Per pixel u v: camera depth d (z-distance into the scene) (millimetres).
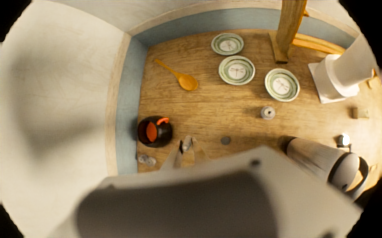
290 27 119
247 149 289
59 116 197
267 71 260
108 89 324
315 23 103
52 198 139
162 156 401
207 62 332
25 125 107
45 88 149
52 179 160
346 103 135
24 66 73
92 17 185
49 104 167
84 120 266
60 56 160
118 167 378
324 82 153
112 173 346
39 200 97
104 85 311
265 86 249
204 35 333
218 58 317
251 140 285
